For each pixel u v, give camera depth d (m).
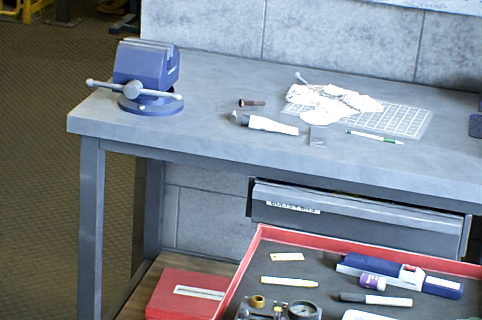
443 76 2.819
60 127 4.708
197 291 2.858
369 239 2.350
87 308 2.642
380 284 1.939
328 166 2.291
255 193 2.339
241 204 3.124
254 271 1.983
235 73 2.796
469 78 2.804
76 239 3.716
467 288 1.991
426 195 2.299
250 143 2.331
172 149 2.371
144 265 3.157
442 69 2.813
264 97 2.632
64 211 3.917
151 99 2.410
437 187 2.246
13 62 5.518
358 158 2.301
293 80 2.781
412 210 2.296
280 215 2.382
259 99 2.615
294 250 2.078
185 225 3.200
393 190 2.314
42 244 3.660
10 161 4.308
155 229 3.145
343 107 2.595
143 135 2.375
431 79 2.831
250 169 2.382
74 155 4.422
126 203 4.026
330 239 2.077
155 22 2.967
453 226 2.250
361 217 2.296
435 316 1.883
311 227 2.374
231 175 3.095
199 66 2.827
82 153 2.471
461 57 2.787
